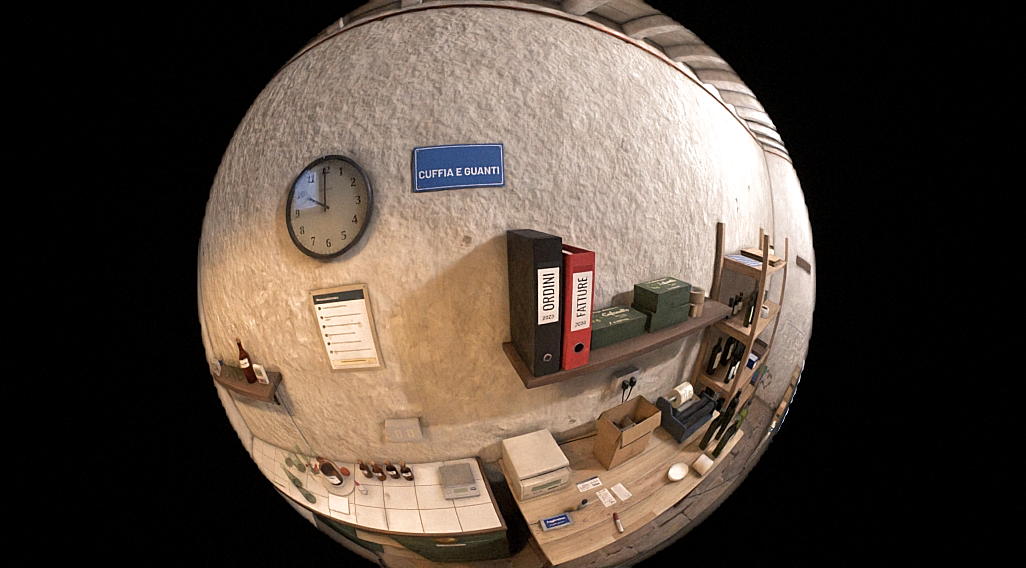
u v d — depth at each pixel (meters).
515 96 0.745
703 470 0.675
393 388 0.874
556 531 0.657
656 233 1.029
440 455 1.008
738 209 1.229
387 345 0.833
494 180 0.796
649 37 0.747
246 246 0.584
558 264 0.668
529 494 0.830
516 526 1.239
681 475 0.751
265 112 0.440
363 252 0.745
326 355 0.767
